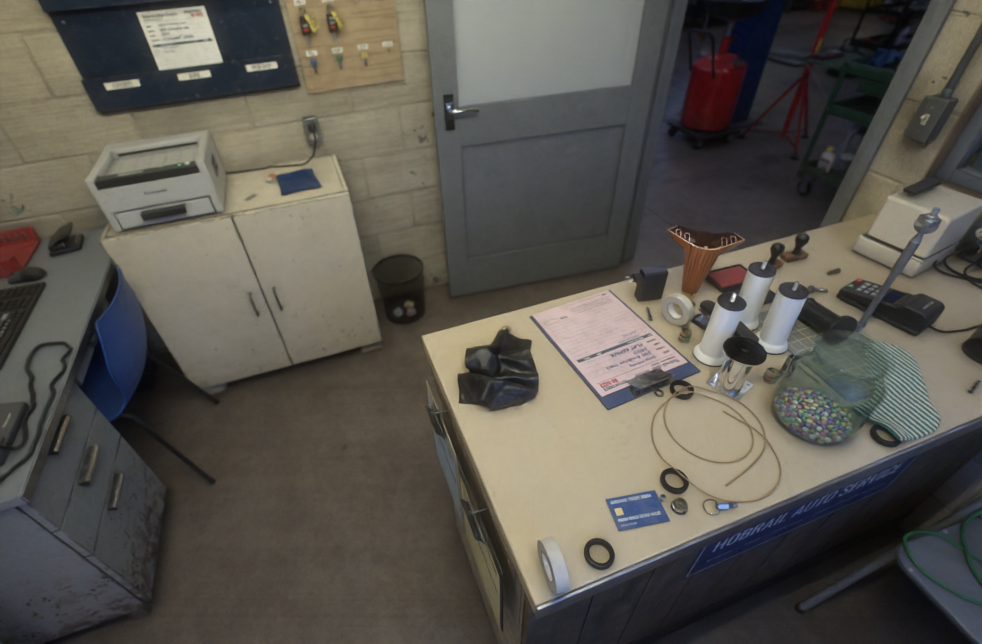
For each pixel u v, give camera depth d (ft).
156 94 5.775
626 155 7.825
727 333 3.136
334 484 6.100
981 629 3.371
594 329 3.623
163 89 5.768
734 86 12.451
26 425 3.947
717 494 2.613
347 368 7.628
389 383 7.348
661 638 4.685
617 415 3.038
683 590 3.789
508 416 3.070
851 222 4.616
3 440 3.727
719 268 4.069
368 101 6.765
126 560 4.627
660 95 7.450
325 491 6.032
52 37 5.273
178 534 5.698
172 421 6.984
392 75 6.621
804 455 2.766
